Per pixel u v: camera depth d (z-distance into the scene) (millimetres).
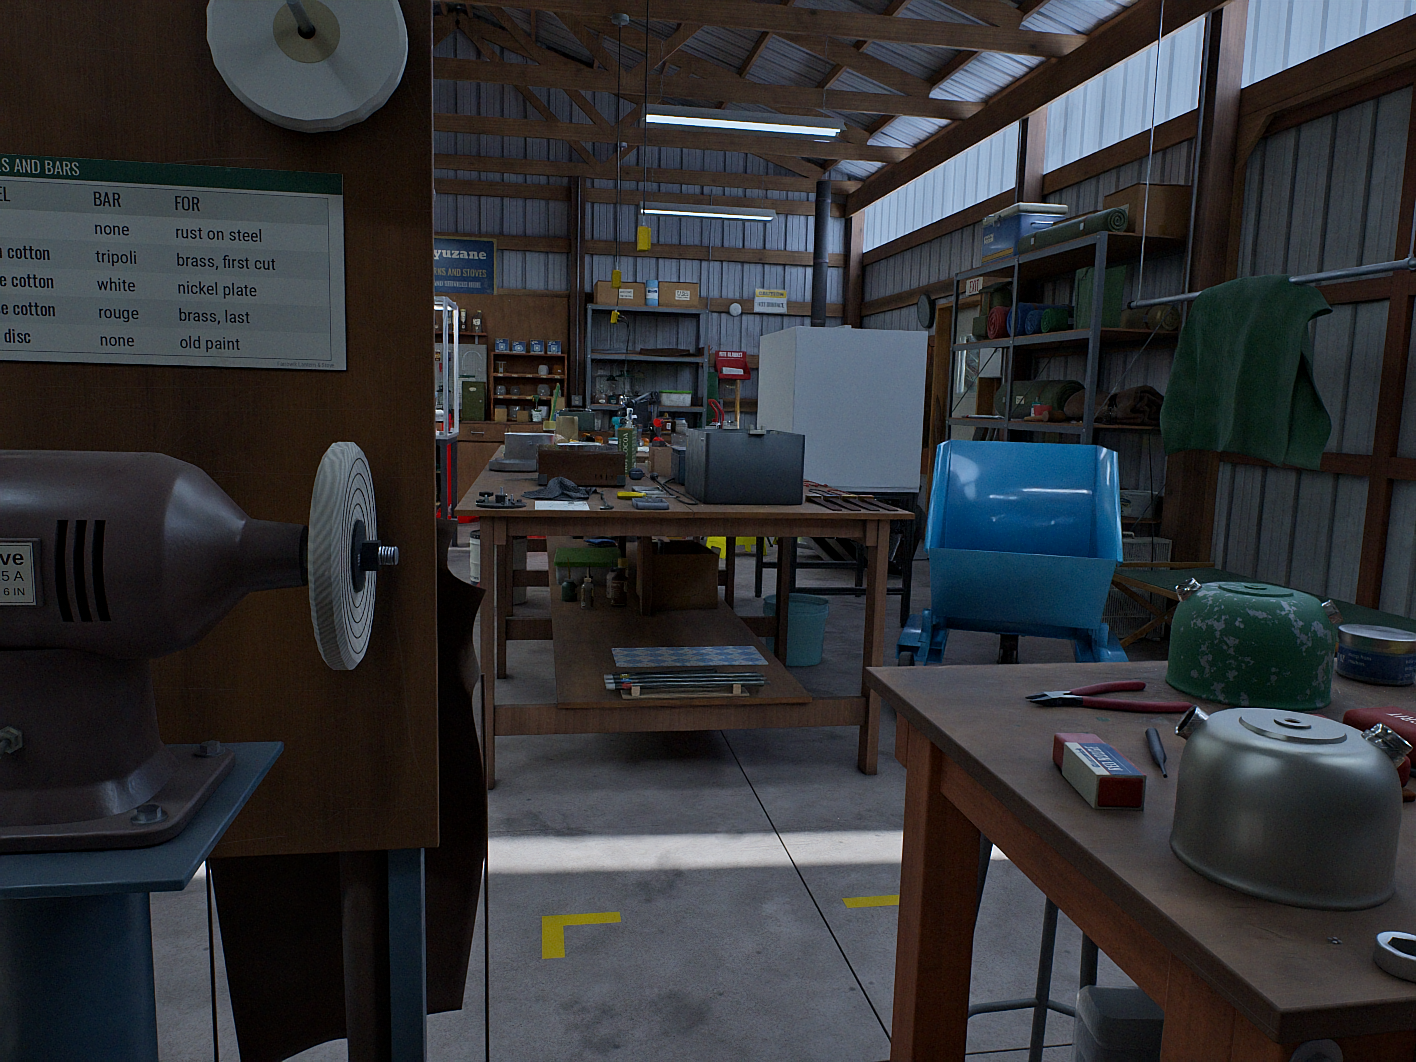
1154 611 4947
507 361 10353
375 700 888
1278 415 3982
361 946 931
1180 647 1068
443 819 1108
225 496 646
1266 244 4927
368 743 892
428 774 905
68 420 815
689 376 10745
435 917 1136
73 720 603
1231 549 5173
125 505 585
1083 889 775
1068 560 3298
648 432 8655
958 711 974
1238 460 5069
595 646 3747
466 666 1011
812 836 2781
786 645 4429
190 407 830
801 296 10842
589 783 3118
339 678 880
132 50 787
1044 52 6270
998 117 7170
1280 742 622
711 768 3274
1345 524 4437
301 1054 1806
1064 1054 1866
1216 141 4953
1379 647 1103
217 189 810
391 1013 942
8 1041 619
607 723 3105
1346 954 550
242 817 882
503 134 8574
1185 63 5430
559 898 2398
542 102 9993
